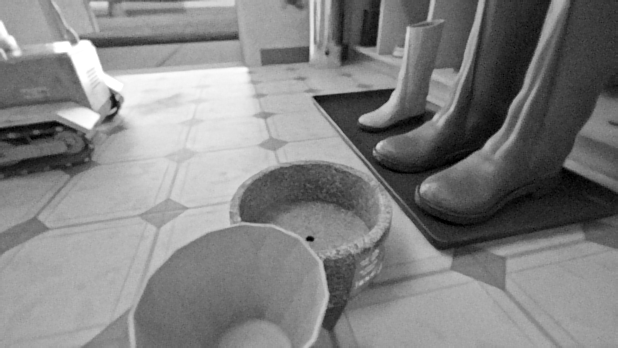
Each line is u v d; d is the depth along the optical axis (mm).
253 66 1666
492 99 558
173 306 259
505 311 335
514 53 514
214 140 779
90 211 523
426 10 1311
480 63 537
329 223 459
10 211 530
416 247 424
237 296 312
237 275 308
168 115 968
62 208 534
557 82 415
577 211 478
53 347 314
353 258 309
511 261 397
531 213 477
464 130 597
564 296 349
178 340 255
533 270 383
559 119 436
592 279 368
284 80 1348
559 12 387
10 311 354
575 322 321
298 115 929
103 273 400
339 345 307
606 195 487
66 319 342
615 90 771
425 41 708
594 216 436
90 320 340
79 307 356
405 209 465
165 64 1809
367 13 1519
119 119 948
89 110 703
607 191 486
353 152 693
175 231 470
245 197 418
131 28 4073
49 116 600
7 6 1314
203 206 525
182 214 508
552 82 419
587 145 597
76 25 3500
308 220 466
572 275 374
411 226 463
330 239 428
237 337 311
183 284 272
